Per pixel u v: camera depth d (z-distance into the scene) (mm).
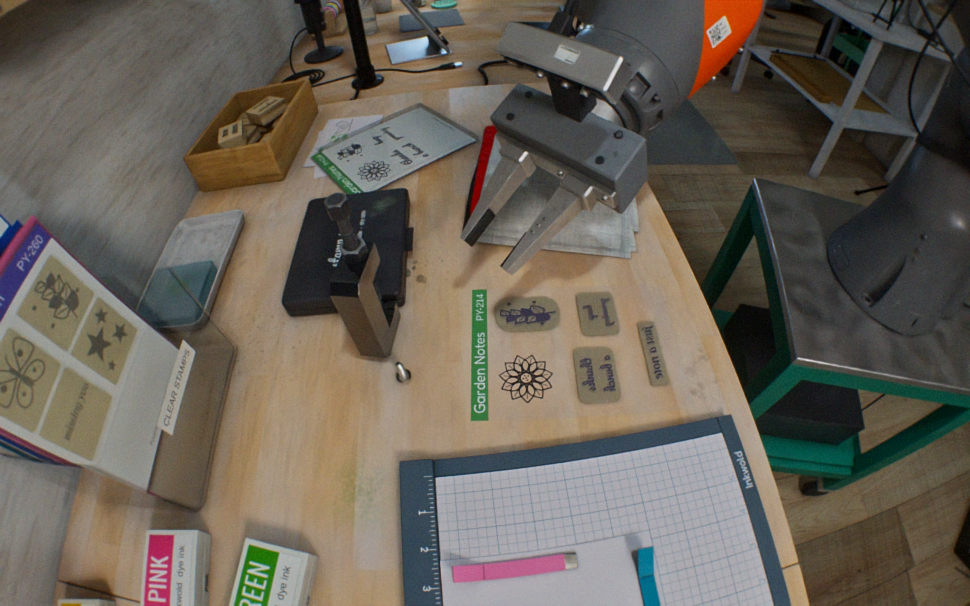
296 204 491
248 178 516
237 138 513
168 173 475
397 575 254
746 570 230
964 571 675
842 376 493
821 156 1602
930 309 458
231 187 525
